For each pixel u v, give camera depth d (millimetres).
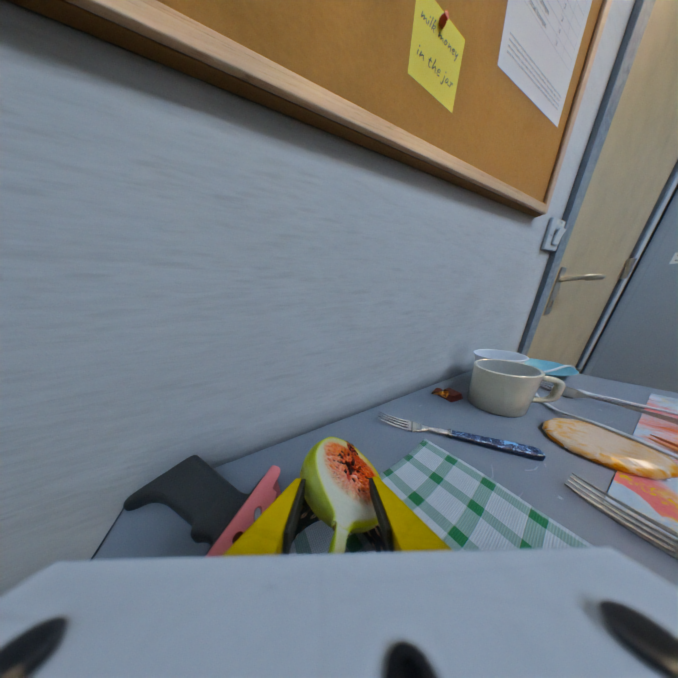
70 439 147
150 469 182
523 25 208
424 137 196
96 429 153
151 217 131
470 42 187
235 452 220
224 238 153
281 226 170
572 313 724
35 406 133
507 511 147
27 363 125
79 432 148
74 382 138
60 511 159
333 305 220
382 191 205
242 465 205
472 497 159
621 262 844
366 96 159
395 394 336
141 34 100
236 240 157
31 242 111
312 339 221
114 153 115
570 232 448
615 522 137
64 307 125
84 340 134
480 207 287
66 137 106
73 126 106
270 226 166
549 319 615
